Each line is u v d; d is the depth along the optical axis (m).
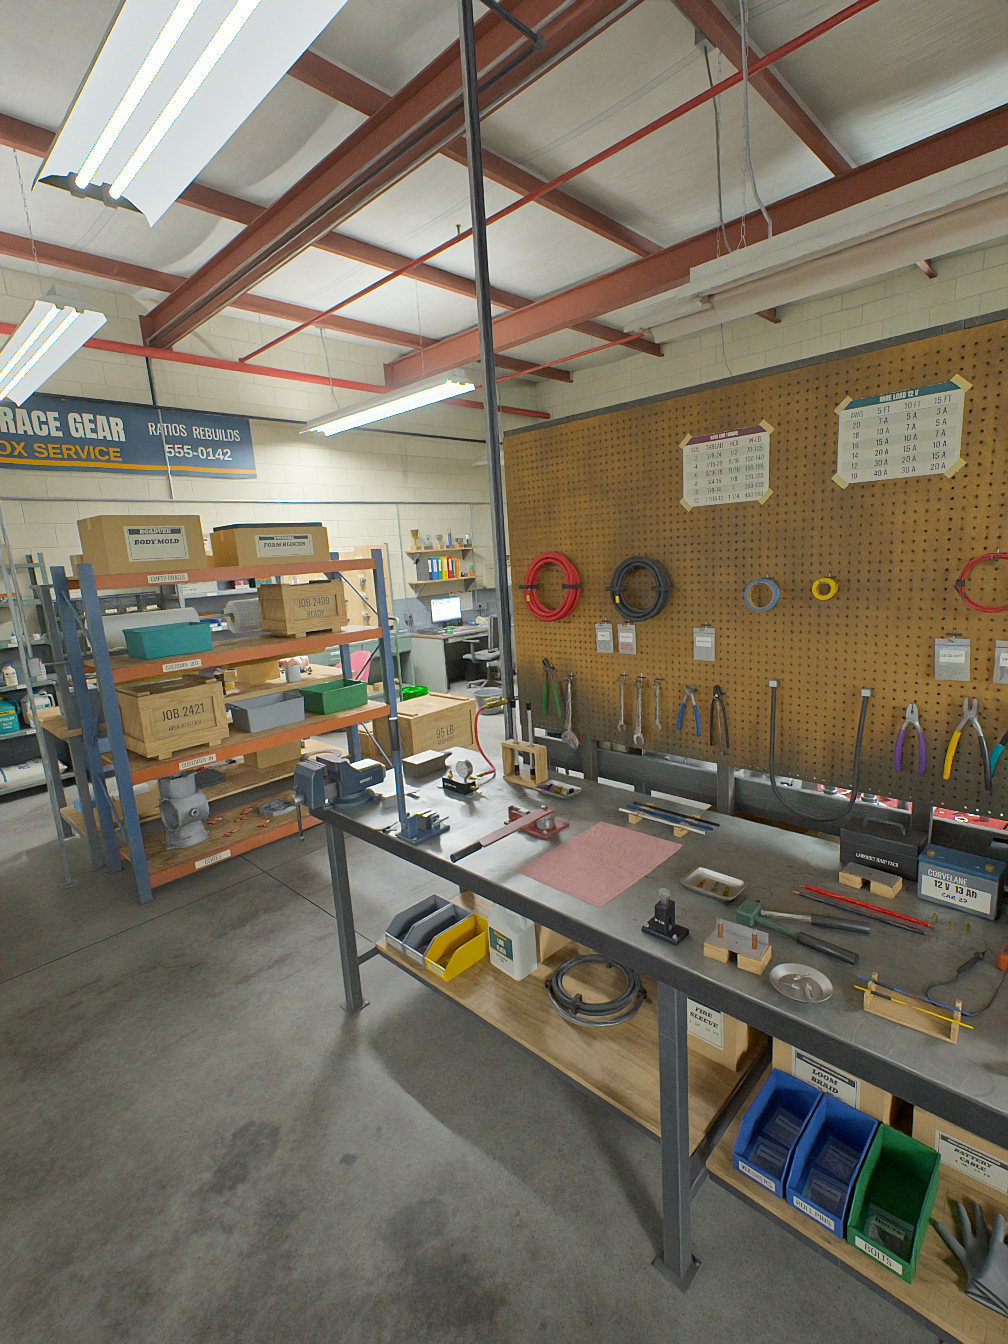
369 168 3.676
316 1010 2.593
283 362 7.015
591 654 2.501
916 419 1.646
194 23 1.479
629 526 2.281
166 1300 1.616
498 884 1.725
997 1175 1.497
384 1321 1.540
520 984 2.326
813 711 1.953
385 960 2.881
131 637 3.634
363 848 3.997
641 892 1.639
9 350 4.146
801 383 1.816
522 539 2.642
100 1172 1.967
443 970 2.354
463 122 3.177
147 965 2.964
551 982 2.292
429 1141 1.989
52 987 2.856
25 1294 1.655
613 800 2.229
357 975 2.577
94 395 5.796
